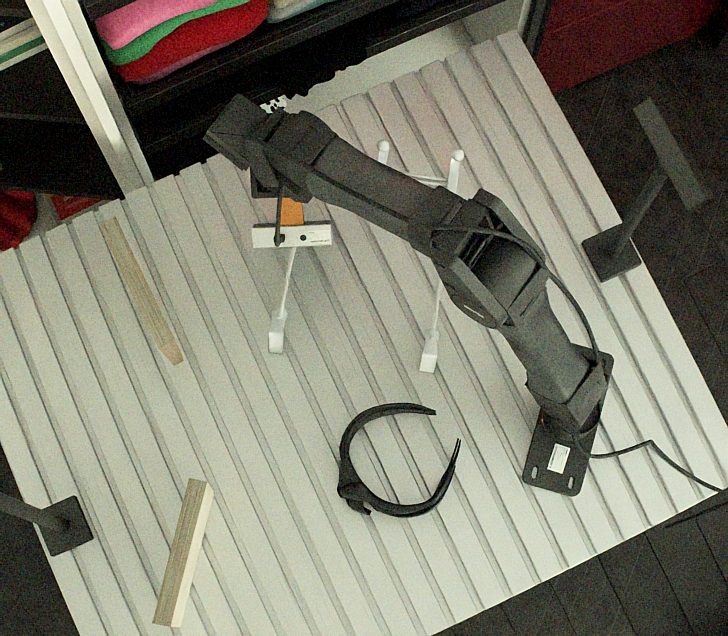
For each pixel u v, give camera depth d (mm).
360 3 1937
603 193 1651
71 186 2043
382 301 1616
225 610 1523
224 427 1589
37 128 2004
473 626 2359
